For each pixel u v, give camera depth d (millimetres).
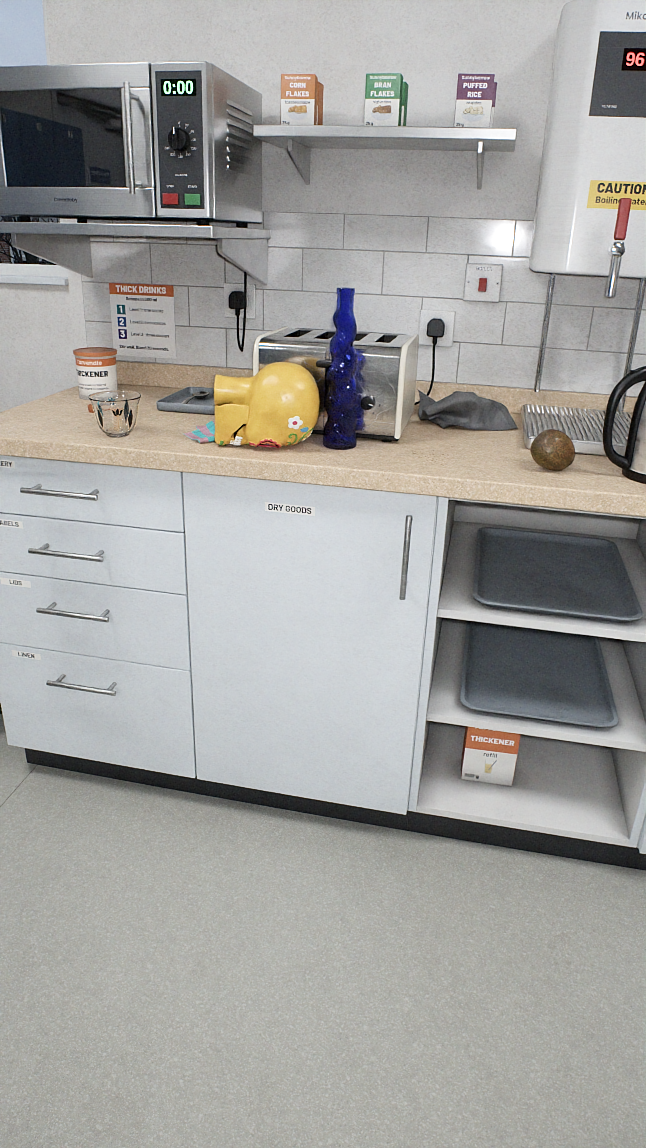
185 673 1671
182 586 1585
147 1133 1160
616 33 1349
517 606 1496
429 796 1735
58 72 1422
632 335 1724
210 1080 1241
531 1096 1231
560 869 1696
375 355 1481
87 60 1773
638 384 1797
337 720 1635
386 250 1799
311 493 1443
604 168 1439
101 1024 1323
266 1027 1331
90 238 1935
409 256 1794
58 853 1691
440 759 1861
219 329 1958
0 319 2078
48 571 1642
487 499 1345
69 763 1943
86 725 1793
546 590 1604
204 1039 1306
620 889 1646
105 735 1793
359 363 1494
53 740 1835
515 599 1558
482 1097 1228
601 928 1549
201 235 1473
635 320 1710
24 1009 1343
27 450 1502
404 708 1587
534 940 1518
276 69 1699
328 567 1496
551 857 1730
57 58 1785
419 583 1469
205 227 1466
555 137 1467
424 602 1482
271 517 1480
